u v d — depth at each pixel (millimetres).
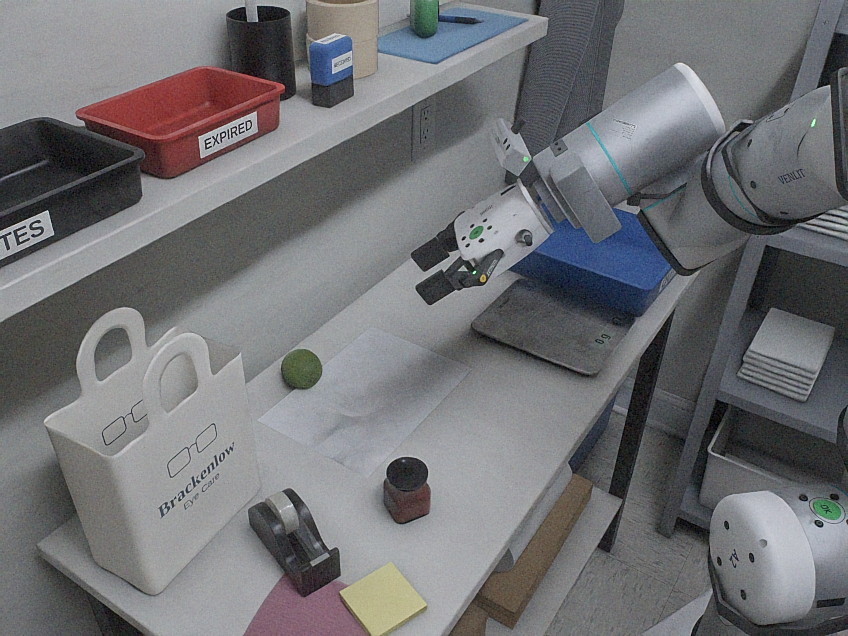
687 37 1876
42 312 920
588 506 1934
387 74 1093
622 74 2008
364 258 1489
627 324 1363
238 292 1209
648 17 1903
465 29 1271
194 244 1093
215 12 985
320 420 1185
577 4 1634
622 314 1388
